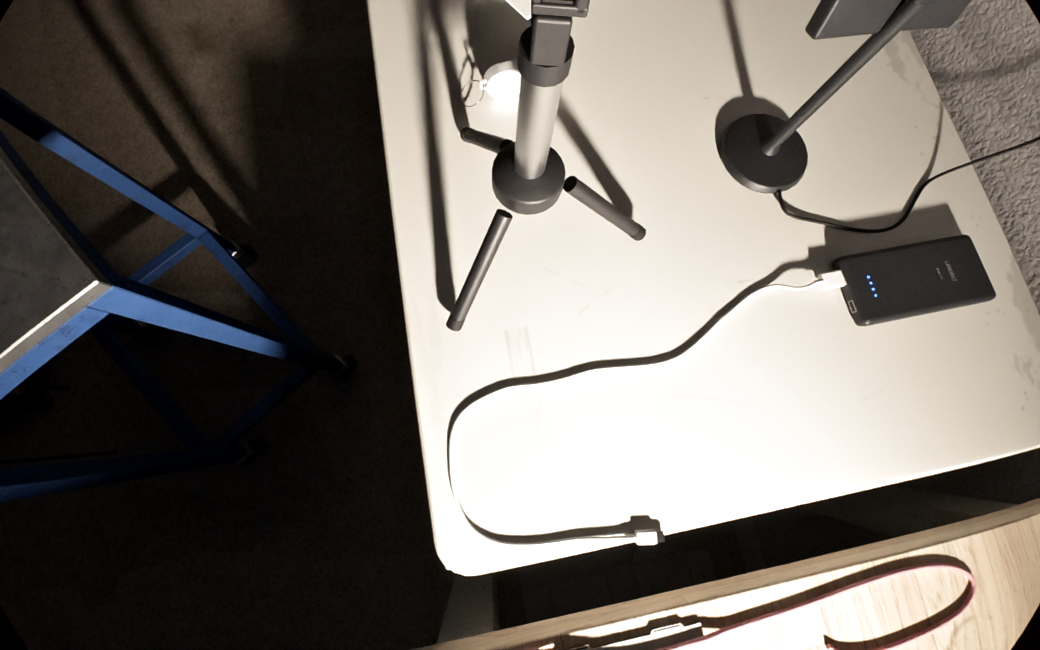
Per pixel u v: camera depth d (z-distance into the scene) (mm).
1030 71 381
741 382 369
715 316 382
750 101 438
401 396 1070
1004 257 411
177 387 1046
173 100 1231
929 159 433
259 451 996
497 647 313
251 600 947
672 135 423
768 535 917
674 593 344
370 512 1004
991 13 403
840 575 336
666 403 361
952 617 329
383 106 414
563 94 428
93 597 931
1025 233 411
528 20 447
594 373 364
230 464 1011
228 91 1247
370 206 1185
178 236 1136
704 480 348
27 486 489
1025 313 399
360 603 958
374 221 1175
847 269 383
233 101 1240
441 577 979
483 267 320
